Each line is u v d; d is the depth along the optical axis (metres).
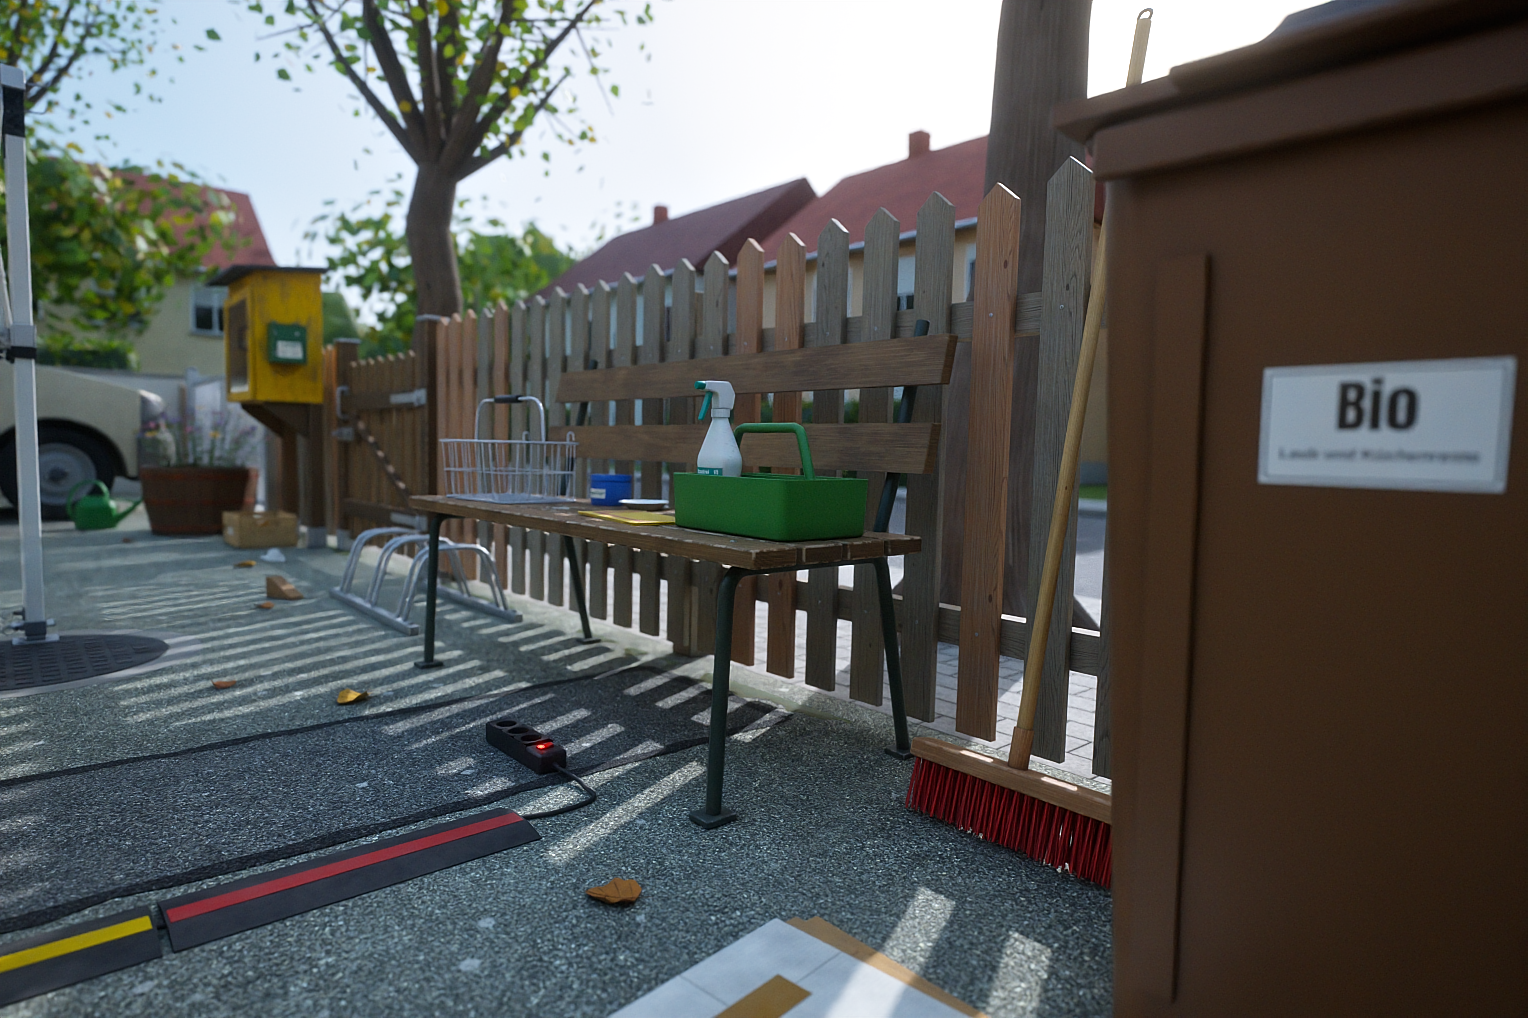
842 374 1.687
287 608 2.965
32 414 2.362
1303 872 0.692
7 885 1.110
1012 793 1.291
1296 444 0.669
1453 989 0.628
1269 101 0.638
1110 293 0.778
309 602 3.083
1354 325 0.637
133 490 8.362
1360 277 0.632
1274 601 0.691
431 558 2.224
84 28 7.998
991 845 1.295
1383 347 0.626
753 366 1.895
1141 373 0.750
